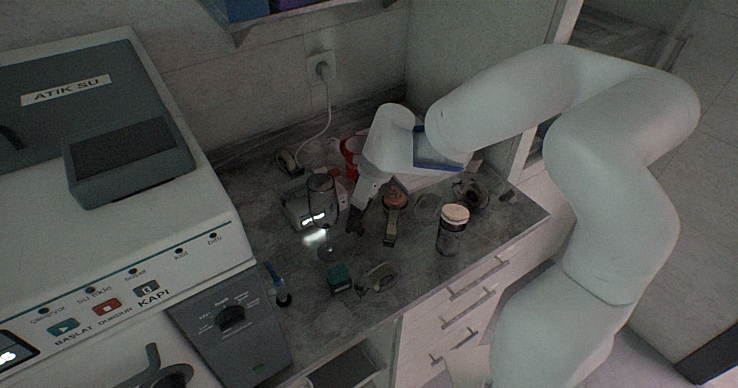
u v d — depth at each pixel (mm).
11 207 416
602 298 413
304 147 1145
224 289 471
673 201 1329
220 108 977
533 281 450
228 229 415
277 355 647
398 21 1115
